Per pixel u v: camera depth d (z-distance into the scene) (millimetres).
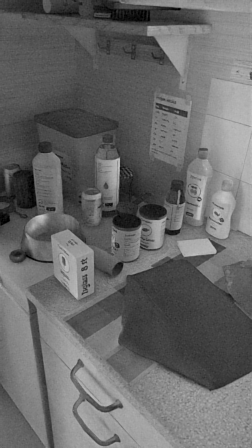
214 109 998
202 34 954
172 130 1140
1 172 1365
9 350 1223
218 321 776
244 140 964
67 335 753
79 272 776
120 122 1308
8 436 1442
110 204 1185
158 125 1175
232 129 979
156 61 1076
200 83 1011
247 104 923
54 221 1119
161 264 935
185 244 995
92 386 805
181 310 799
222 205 990
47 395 1150
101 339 726
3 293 1030
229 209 986
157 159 1237
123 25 833
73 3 1064
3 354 1313
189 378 661
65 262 801
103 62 1263
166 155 1196
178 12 983
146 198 1245
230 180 979
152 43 1082
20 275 957
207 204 1135
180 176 1188
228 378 662
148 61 1099
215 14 910
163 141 1184
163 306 807
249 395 637
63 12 1064
